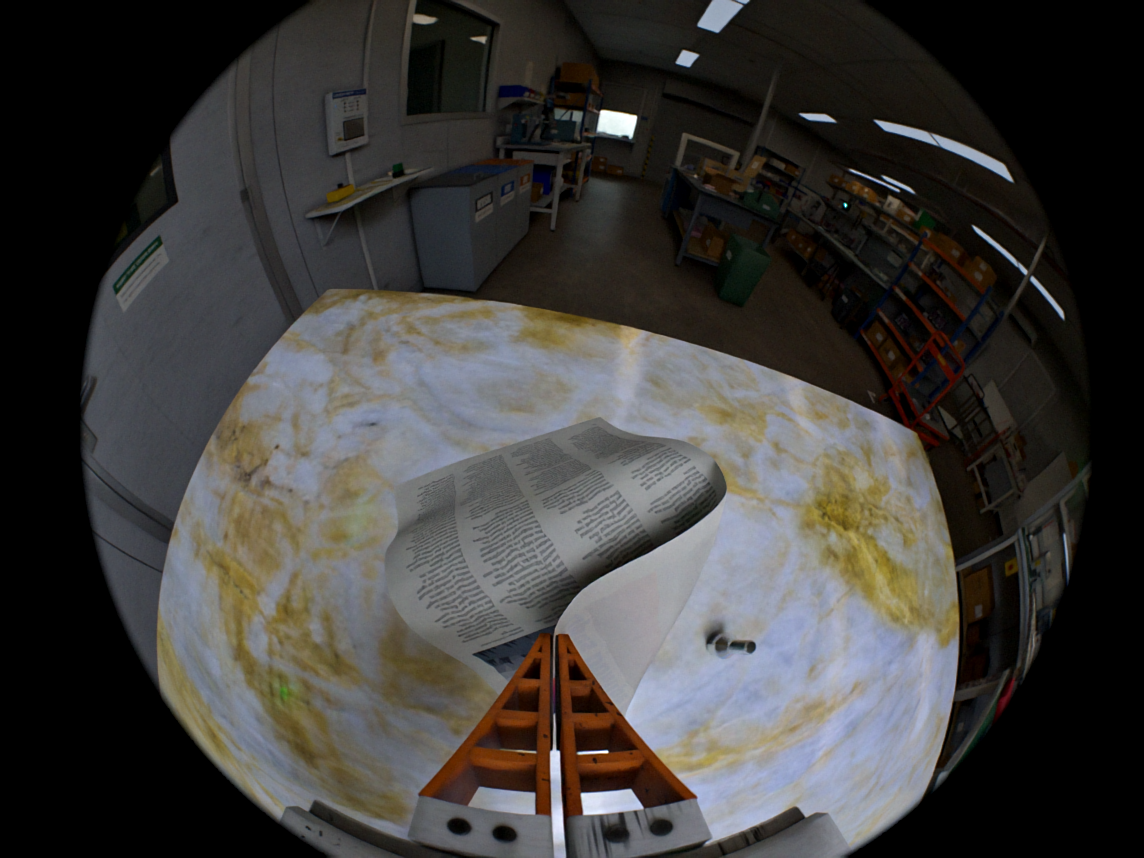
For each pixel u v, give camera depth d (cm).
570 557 14.1
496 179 143.8
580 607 10.8
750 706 15.6
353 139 61.3
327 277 91.4
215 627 8.3
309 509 19.5
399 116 78.2
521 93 141.8
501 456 25.3
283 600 14.1
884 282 206.9
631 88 376.1
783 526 26.3
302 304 82.2
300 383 26.7
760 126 208.8
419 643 16.2
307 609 14.7
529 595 13.9
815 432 35.1
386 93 59.9
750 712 15.2
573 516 15.5
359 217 93.7
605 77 358.9
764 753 12.3
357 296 37.4
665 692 16.6
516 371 32.5
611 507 16.0
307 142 43.4
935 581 22.2
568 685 6.9
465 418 28.1
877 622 19.6
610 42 222.1
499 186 152.0
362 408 26.6
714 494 15.3
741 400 35.7
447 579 14.0
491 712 5.2
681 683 17.1
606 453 21.4
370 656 14.4
